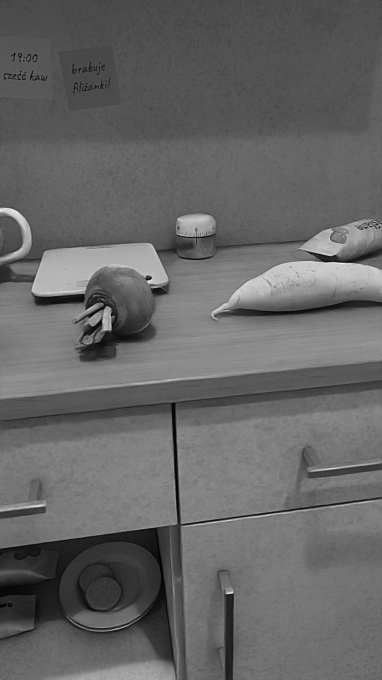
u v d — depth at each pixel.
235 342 0.508
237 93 0.772
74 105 0.745
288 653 0.636
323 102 0.796
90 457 0.472
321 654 0.647
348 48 0.769
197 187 0.820
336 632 0.633
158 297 0.636
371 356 0.471
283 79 0.773
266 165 0.822
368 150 0.837
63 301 0.633
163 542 0.707
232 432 0.485
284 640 0.624
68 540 0.915
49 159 0.770
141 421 0.465
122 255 0.754
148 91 0.753
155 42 0.728
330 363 0.462
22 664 0.712
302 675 0.659
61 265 0.715
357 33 0.763
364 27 0.761
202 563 0.550
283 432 0.494
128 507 0.503
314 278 0.551
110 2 0.701
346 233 0.713
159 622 0.764
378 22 0.761
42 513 0.446
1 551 0.897
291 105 0.790
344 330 0.526
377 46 0.774
